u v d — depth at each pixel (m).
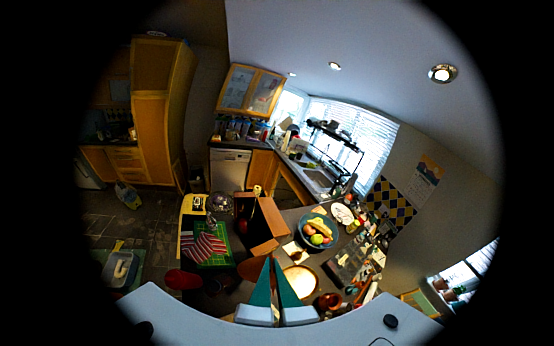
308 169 1.348
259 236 0.443
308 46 0.337
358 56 0.253
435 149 0.291
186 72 0.425
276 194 1.649
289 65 0.729
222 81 0.968
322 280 0.308
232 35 0.212
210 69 0.706
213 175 1.299
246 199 0.441
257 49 0.438
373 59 0.208
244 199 0.435
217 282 0.099
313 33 0.202
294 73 0.934
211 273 0.191
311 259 0.417
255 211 0.457
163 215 0.635
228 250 0.320
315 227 0.529
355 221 0.611
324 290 0.256
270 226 0.334
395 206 0.686
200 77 0.703
